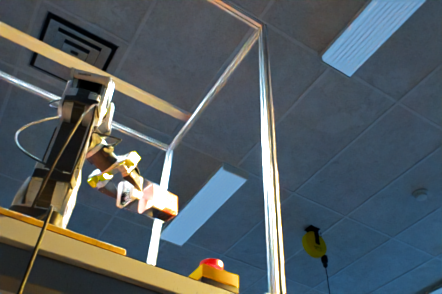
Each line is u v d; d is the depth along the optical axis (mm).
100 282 569
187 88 3209
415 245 4464
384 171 3733
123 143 3617
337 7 2737
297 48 2948
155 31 2898
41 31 3000
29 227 552
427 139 3468
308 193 3968
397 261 4680
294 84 3151
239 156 3674
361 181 3829
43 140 3625
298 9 2756
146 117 3415
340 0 2704
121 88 1486
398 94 3179
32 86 1484
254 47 2954
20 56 3066
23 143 3658
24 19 2872
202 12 2793
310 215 4188
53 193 716
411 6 2631
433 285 4988
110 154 1099
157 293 602
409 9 2645
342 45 2829
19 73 3171
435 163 3646
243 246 4590
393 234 4349
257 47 2954
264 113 1026
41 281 530
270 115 1014
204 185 3903
